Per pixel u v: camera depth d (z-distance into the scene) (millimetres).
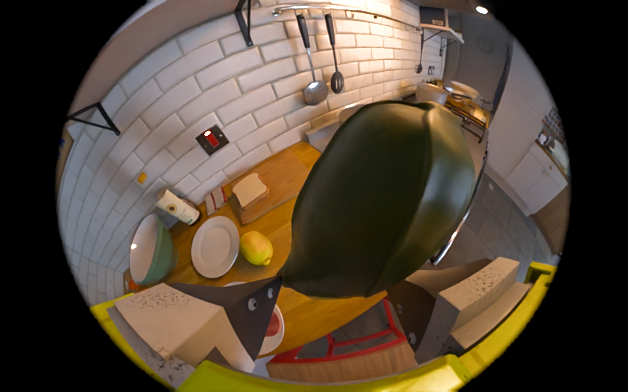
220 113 360
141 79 135
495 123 732
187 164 388
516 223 656
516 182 697
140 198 313
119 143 178
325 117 594
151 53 107
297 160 507
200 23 132
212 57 229
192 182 437
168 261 293
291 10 210
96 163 125
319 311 243
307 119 555
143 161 272
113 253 252
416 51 528
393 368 106
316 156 525
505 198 885
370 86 590
